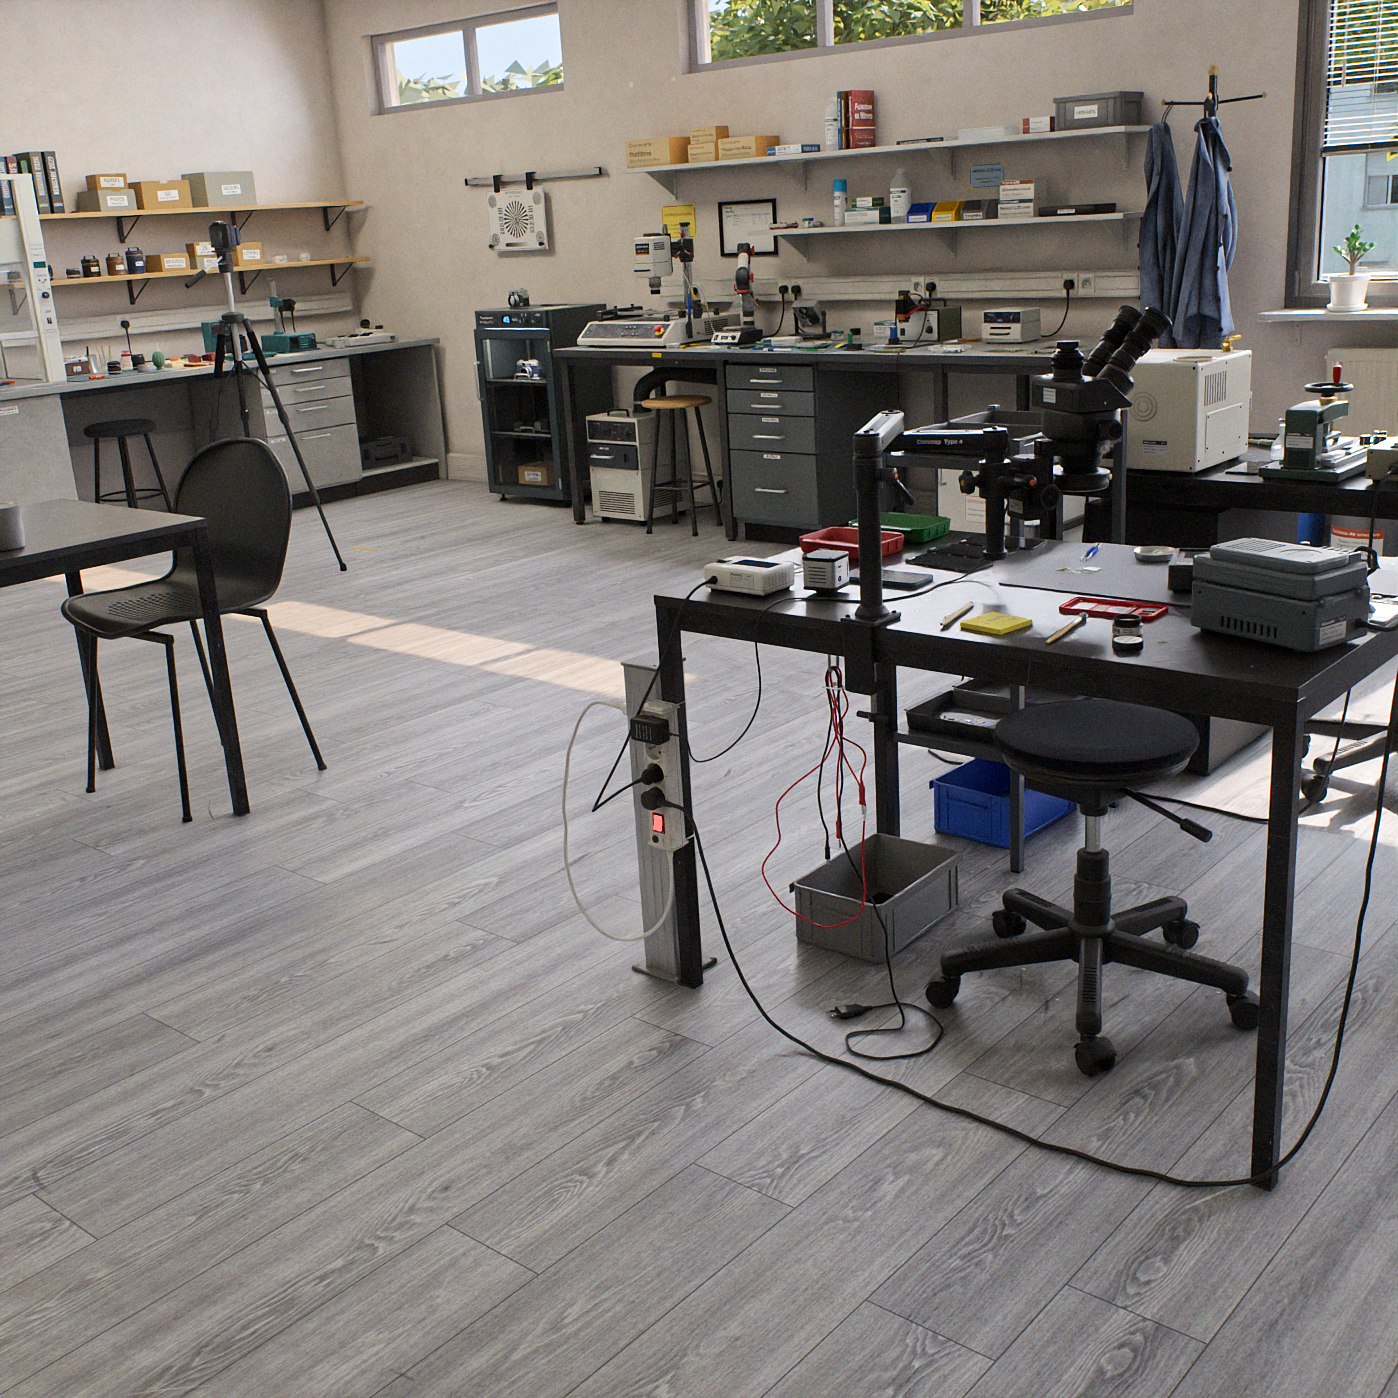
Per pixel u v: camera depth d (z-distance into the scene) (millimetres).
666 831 2757
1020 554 2816
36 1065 2758
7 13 7334
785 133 6875
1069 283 6121
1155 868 3275
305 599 6151
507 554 6755
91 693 4051
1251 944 2926
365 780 4086
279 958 3109
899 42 6484
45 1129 2555
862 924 2932
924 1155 2343
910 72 6410
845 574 2617
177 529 3635
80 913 3376
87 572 6914
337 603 6052
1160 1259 2085
